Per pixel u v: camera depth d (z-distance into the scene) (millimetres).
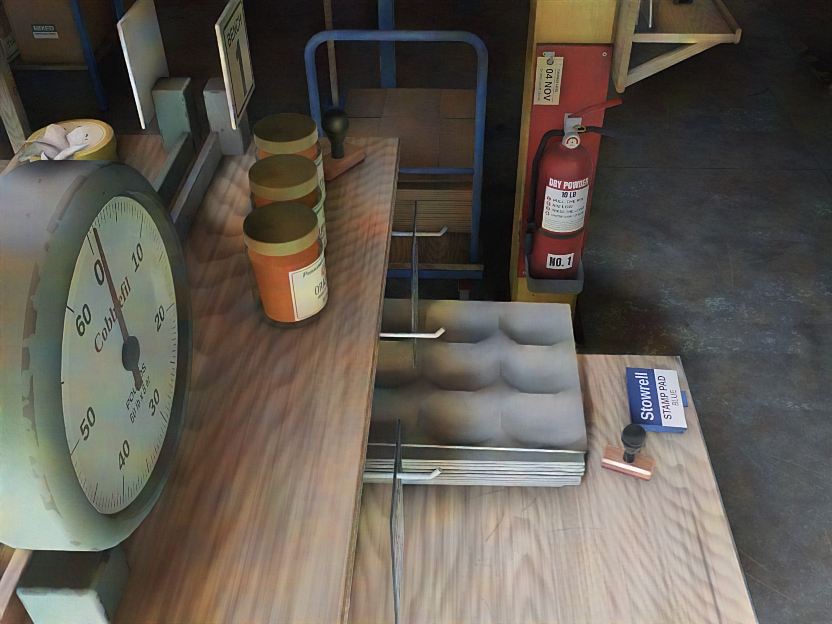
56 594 496
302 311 726
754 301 2662
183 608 531
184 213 844
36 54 3616
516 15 4602
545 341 1144
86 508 441
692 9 1924
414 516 1011
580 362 1217
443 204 2585
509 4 4734
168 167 899
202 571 552
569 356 1084
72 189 436
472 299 2685
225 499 597
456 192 2554
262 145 818
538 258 2167
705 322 2586
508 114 3684
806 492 2081
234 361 708
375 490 1042
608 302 2666
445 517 1010
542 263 2165
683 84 3901
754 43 4266
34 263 403
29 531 435
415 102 2972
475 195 2348
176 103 942
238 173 950
